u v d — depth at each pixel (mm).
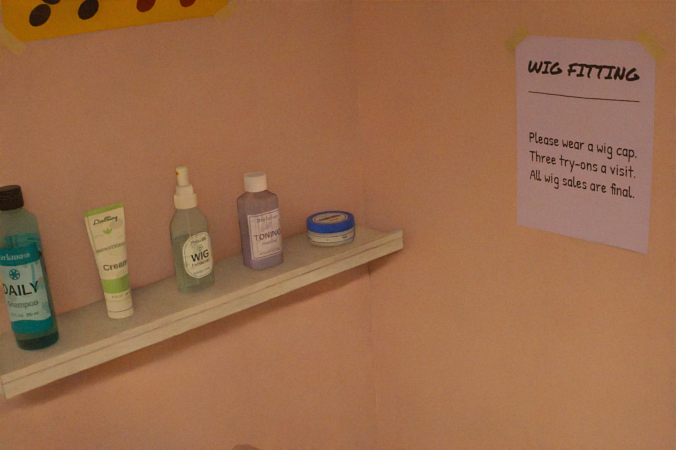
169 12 1109
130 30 1076
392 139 1348
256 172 1189
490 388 1323
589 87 1043
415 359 1445
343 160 1387
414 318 1420
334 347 1456
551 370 1215
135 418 1195
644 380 1092
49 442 1101
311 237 1284
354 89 1374
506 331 1265
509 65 1133
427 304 1386
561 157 1105
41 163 1025
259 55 1229
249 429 1354
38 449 1091
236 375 1314
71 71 1030
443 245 1322
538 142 1128
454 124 1238
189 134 1172
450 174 1271
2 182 993
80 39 1029
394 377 1503
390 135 1349
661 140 986
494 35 1138
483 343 1310
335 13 1315
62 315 1073
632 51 982
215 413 1298
